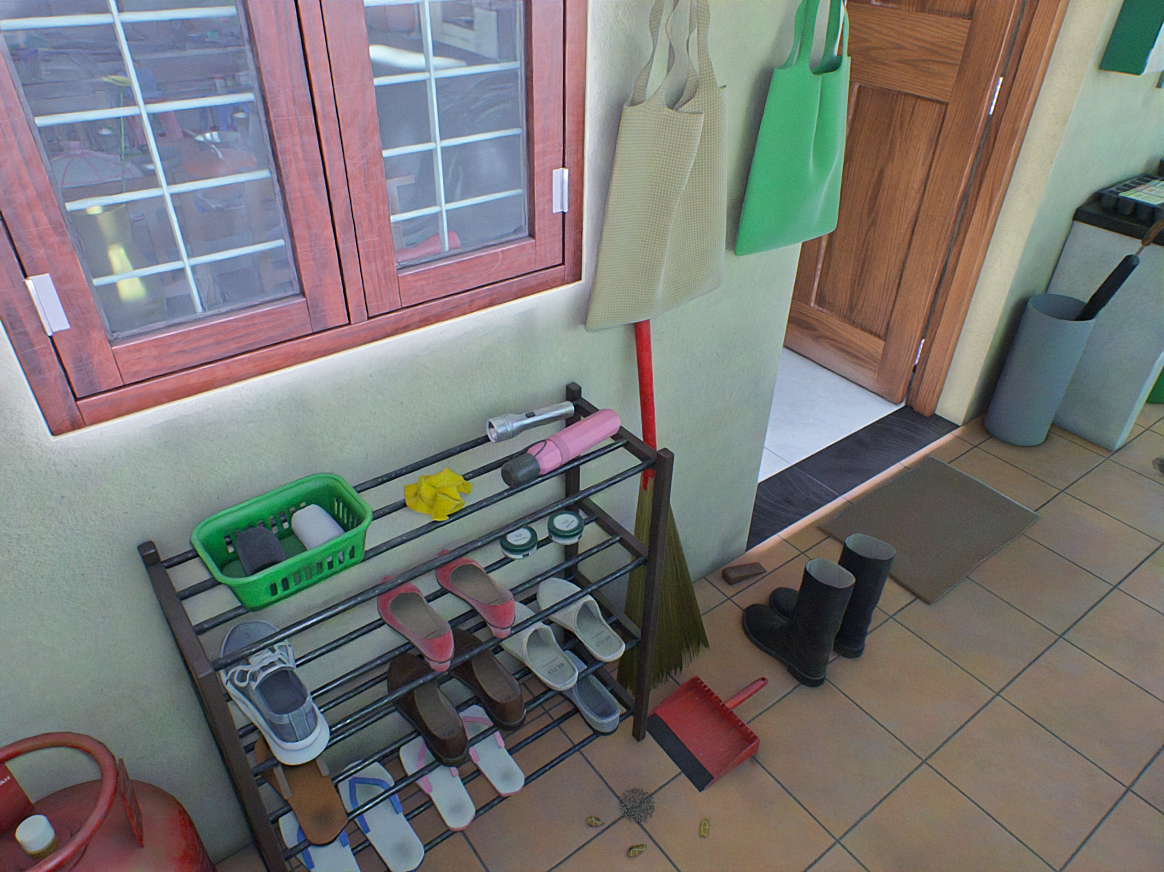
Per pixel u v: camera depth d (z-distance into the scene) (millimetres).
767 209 1576
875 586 1881
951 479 2630
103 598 1175
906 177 2661
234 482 1215
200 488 1186
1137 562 2343
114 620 1203
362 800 1588
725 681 1966
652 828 1663
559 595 1677
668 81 1359
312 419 1246
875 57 2606
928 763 1800
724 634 2086
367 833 1535
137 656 1256
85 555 1128
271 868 1237
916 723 1883
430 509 1260
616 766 1775
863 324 3000
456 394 1398
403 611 1390
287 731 1132
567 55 1225
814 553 2341
